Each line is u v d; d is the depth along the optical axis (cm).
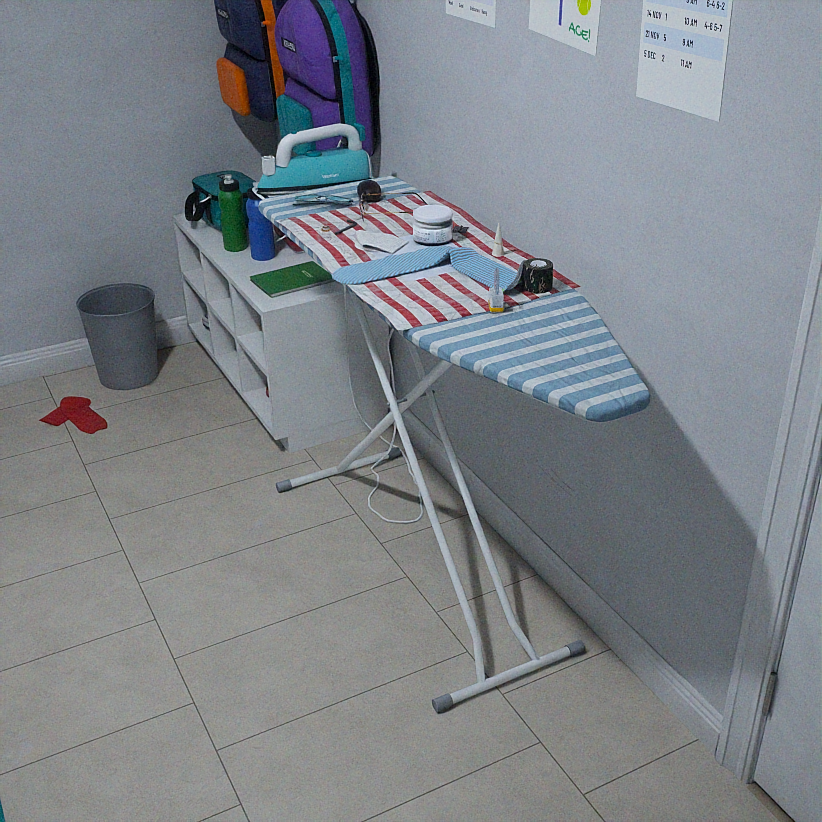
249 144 360.3
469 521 288.4
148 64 332.7
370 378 320.0
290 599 262.2
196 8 331.8
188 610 259.3
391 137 283.8
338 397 317.6
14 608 260.9
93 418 336.6
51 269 347.9
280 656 245.4
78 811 209.4
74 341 362.4
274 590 265.2
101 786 214.5
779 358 174.9
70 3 314.2
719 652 210.6
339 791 212.6
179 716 230.2
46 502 298.8
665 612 224.2
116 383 351.1
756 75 163.8
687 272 190.1
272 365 301.5
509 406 262.9
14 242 338.2
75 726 228.2
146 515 292.9
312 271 312.8
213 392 350.7
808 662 187.7
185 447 322.2
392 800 210.6
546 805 209.0
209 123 350.5
